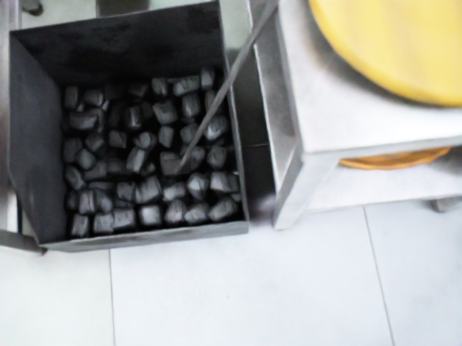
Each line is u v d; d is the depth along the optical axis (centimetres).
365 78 50.5
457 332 116.3
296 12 53.7
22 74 113.2
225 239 129.0
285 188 85.5
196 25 114.5
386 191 99.3
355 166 95.6
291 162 73.2
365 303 120.5
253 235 128.5
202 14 110.3
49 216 118.1
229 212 119.2
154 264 129.2
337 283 122.6
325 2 48.7
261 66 110.7
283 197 90.6
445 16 46.8
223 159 124.2
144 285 127.9
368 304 120.3
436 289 119.6
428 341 116.4
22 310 129.6
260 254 126.8
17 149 104.9
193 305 125.0
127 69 132.6
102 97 133.7
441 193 97.9
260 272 125.5
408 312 118.8
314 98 50.5
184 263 128.4
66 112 141.5
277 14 54.8
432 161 100.0
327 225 127.1
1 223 114.7
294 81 51.4
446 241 122.6
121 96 133.2
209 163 125.3
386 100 49.5
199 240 129.7
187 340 122.7
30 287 131.2
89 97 133.8
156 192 124.0
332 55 51.7
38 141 117.5
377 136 48.5
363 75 50.6
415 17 47.1
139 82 133.8
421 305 118.9
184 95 132.6
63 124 132.6
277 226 118.1
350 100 50.0
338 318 120.2
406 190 98.9
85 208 119.6
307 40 52.5
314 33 52.7
